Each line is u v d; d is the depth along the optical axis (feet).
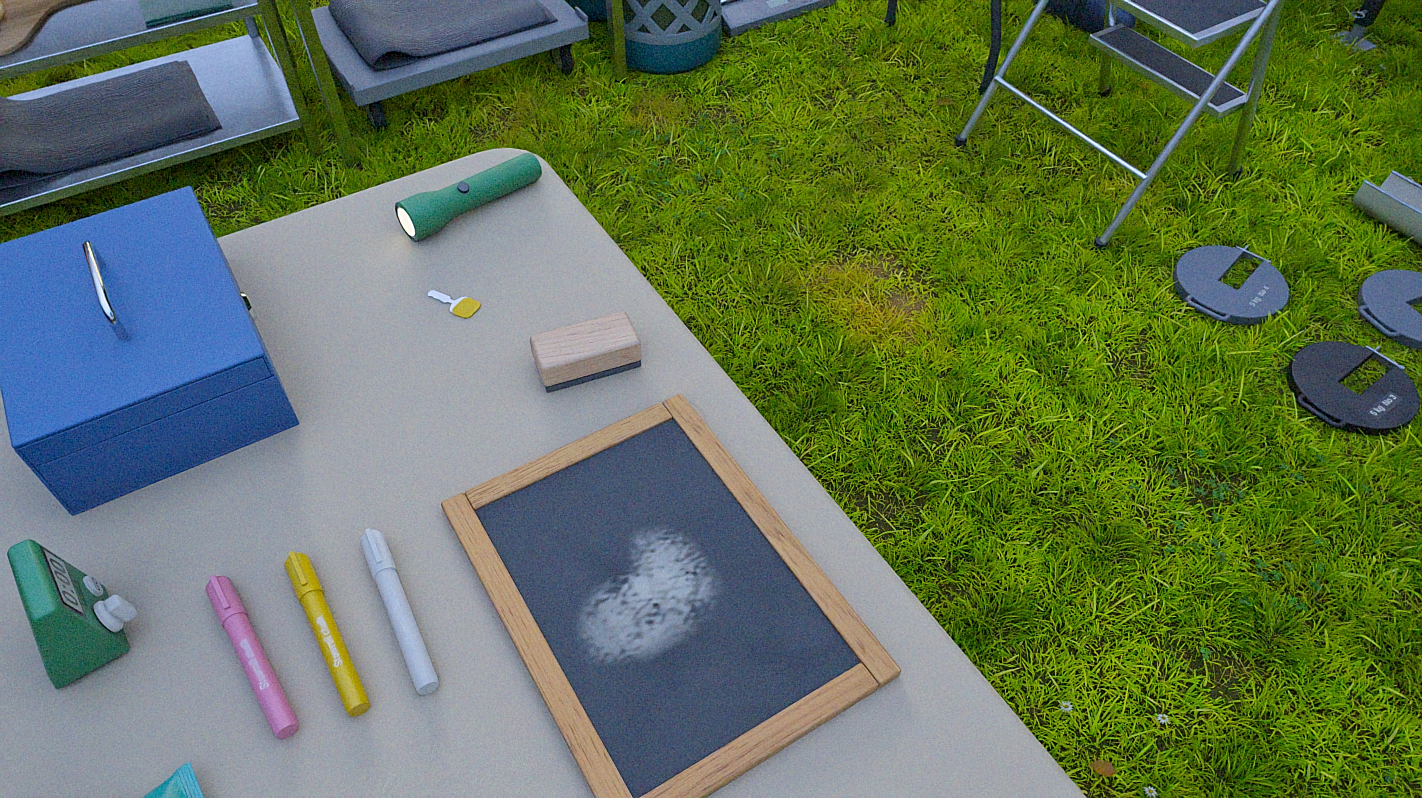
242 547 2.456
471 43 7.656
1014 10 9.094
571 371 2.756
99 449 2.425
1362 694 4.709
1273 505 5.443
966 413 5.889
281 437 2.687
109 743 2.130
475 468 2.618
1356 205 7.113
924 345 6.263
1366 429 5.773
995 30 7.771
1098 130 7.759
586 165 7.557
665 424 2.685
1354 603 5.015
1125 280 6.572
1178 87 6.988
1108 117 7.936
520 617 2.289
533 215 3.319
